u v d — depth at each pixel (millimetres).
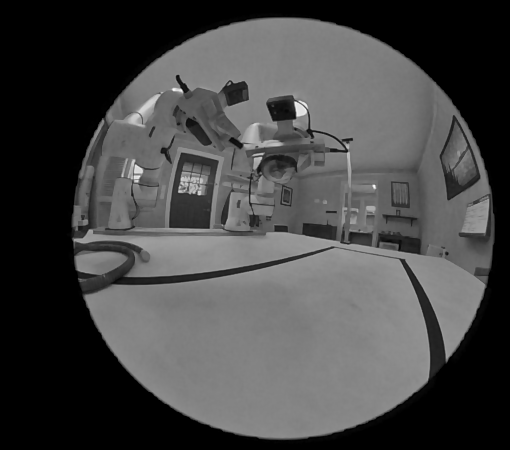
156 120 95
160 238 341
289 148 171
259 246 466
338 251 489
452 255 451
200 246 351
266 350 71
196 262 226
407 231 2020
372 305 128
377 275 232
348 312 122
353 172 2951
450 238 535
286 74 669
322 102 1056
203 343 62
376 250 546
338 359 58
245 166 305
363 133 1449
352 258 385
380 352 51
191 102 75
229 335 80
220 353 58
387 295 145
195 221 2136
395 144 1346
